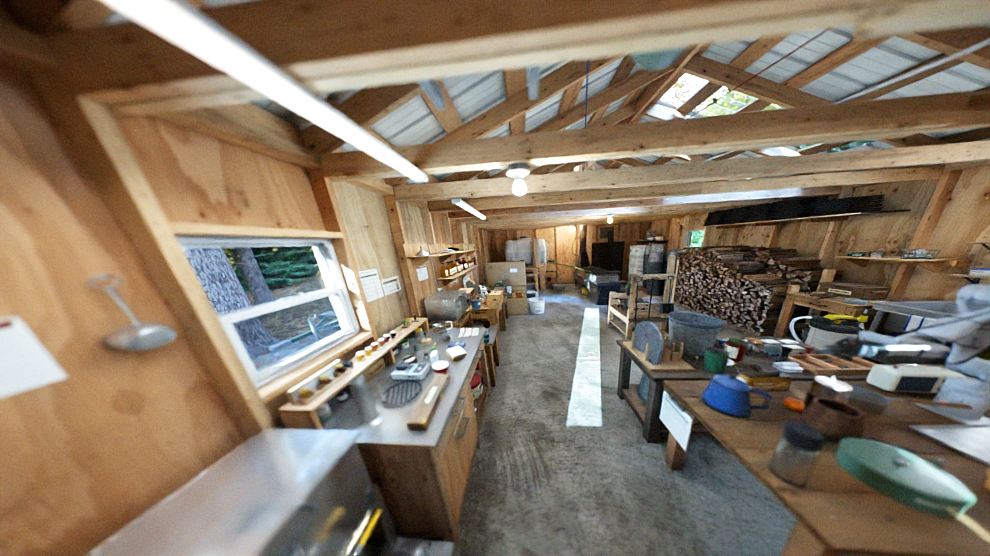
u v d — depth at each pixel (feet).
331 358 3.475
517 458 4.573
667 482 3.983
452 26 1.303
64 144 1.667
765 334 9.220
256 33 1.386
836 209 7.657
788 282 9.174
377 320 5.017
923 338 2.709
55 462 1.564
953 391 2.894
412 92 3.138
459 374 3.854
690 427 3.549
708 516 3.476
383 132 4.275
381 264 5.288
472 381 5.815
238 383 2.356
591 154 3.192
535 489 3.983
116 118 1.892
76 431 1.642
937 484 2.006
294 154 3.106
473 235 15.539
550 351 8.935
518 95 4.695
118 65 1.500
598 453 4.589
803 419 2.867
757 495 3.717
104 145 1.679
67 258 1.651
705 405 3.345
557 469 4.311
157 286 2.035
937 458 2.317
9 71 1.500
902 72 4.873
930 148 4.541
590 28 1.280
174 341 2.124
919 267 6.877
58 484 1.569
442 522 3.007
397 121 4.170
